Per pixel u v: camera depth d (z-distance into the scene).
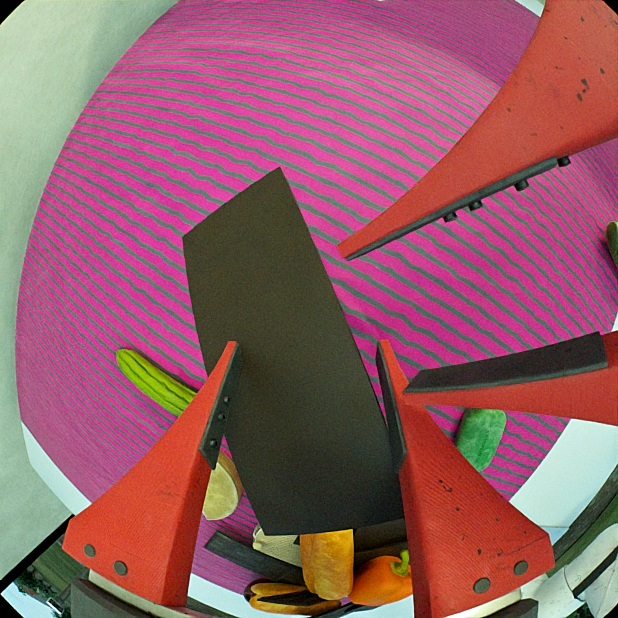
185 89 0.261
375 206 0.260
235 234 0.140
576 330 0.246
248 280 0.131
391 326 0.271
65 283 0.309
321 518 0.096
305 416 0.108
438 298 0.263
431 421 0.078
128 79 0.264
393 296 0.267
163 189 0.278
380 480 0.091
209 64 0.252
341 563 0.205
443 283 0.261
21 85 0.157
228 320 0.131
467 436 0.248
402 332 0.270
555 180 0.229
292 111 0.255
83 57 0.274
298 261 0.122
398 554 0.239
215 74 0.254
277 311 0.121
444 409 0.274
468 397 0.057
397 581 0.195
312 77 0.246
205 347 0.135
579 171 0.219
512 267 0.250
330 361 0.108
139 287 0.294
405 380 0.094
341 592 0.192
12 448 0.514
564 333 0.249
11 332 0.499
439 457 0.066
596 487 0.259
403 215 0.053
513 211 0.243
